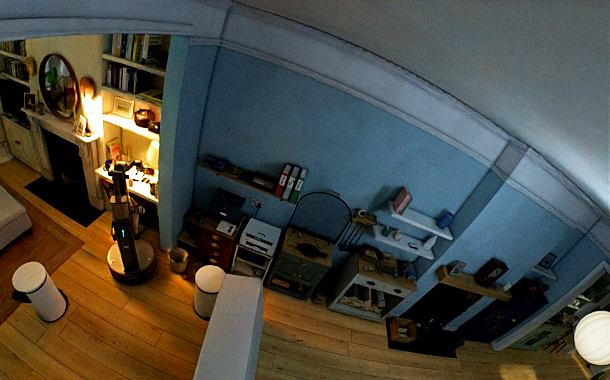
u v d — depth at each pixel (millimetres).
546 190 1882
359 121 2128
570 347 3388
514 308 2716
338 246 2936
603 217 2161
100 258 2213
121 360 1573
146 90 2079
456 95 1539
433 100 1934
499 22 222
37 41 1602
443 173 2277
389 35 705
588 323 659
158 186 2181
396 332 2779
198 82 1869
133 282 2125
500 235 2227
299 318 2714
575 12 113
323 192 2460
